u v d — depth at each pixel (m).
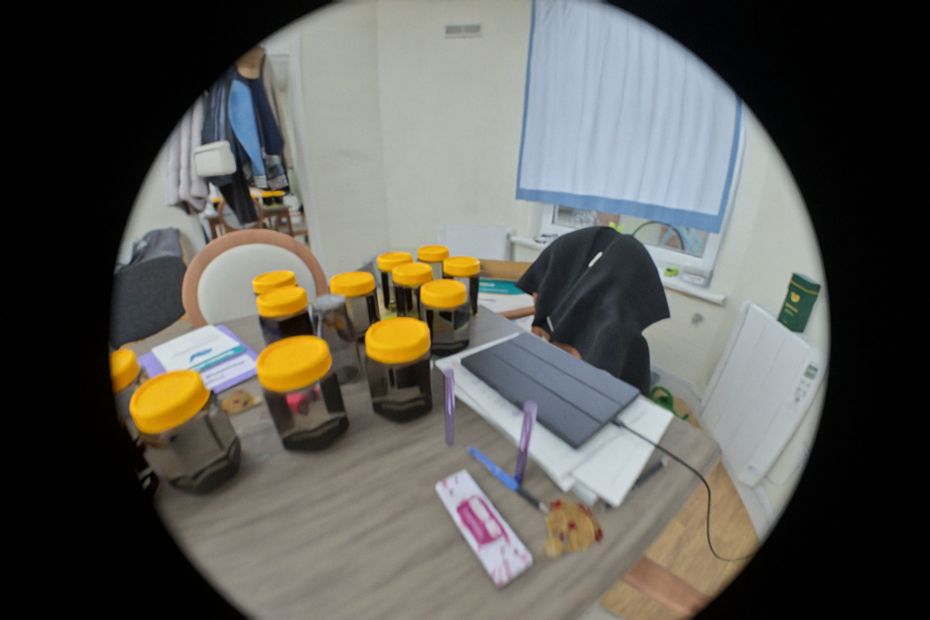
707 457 0.409
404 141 2.178
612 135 1.507
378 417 0.477
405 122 2.115
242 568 0.268
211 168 1.396
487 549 0.296
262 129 1.586
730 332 1.336
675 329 1.618
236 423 0.449
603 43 1.342
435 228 2.452
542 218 2.317
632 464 0.381
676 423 0.471
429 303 0.571
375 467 0.396
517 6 1.665
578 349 0.965
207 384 0.520
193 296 0.821
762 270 1.139
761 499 0.976
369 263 2.468
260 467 0.383
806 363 0.797
